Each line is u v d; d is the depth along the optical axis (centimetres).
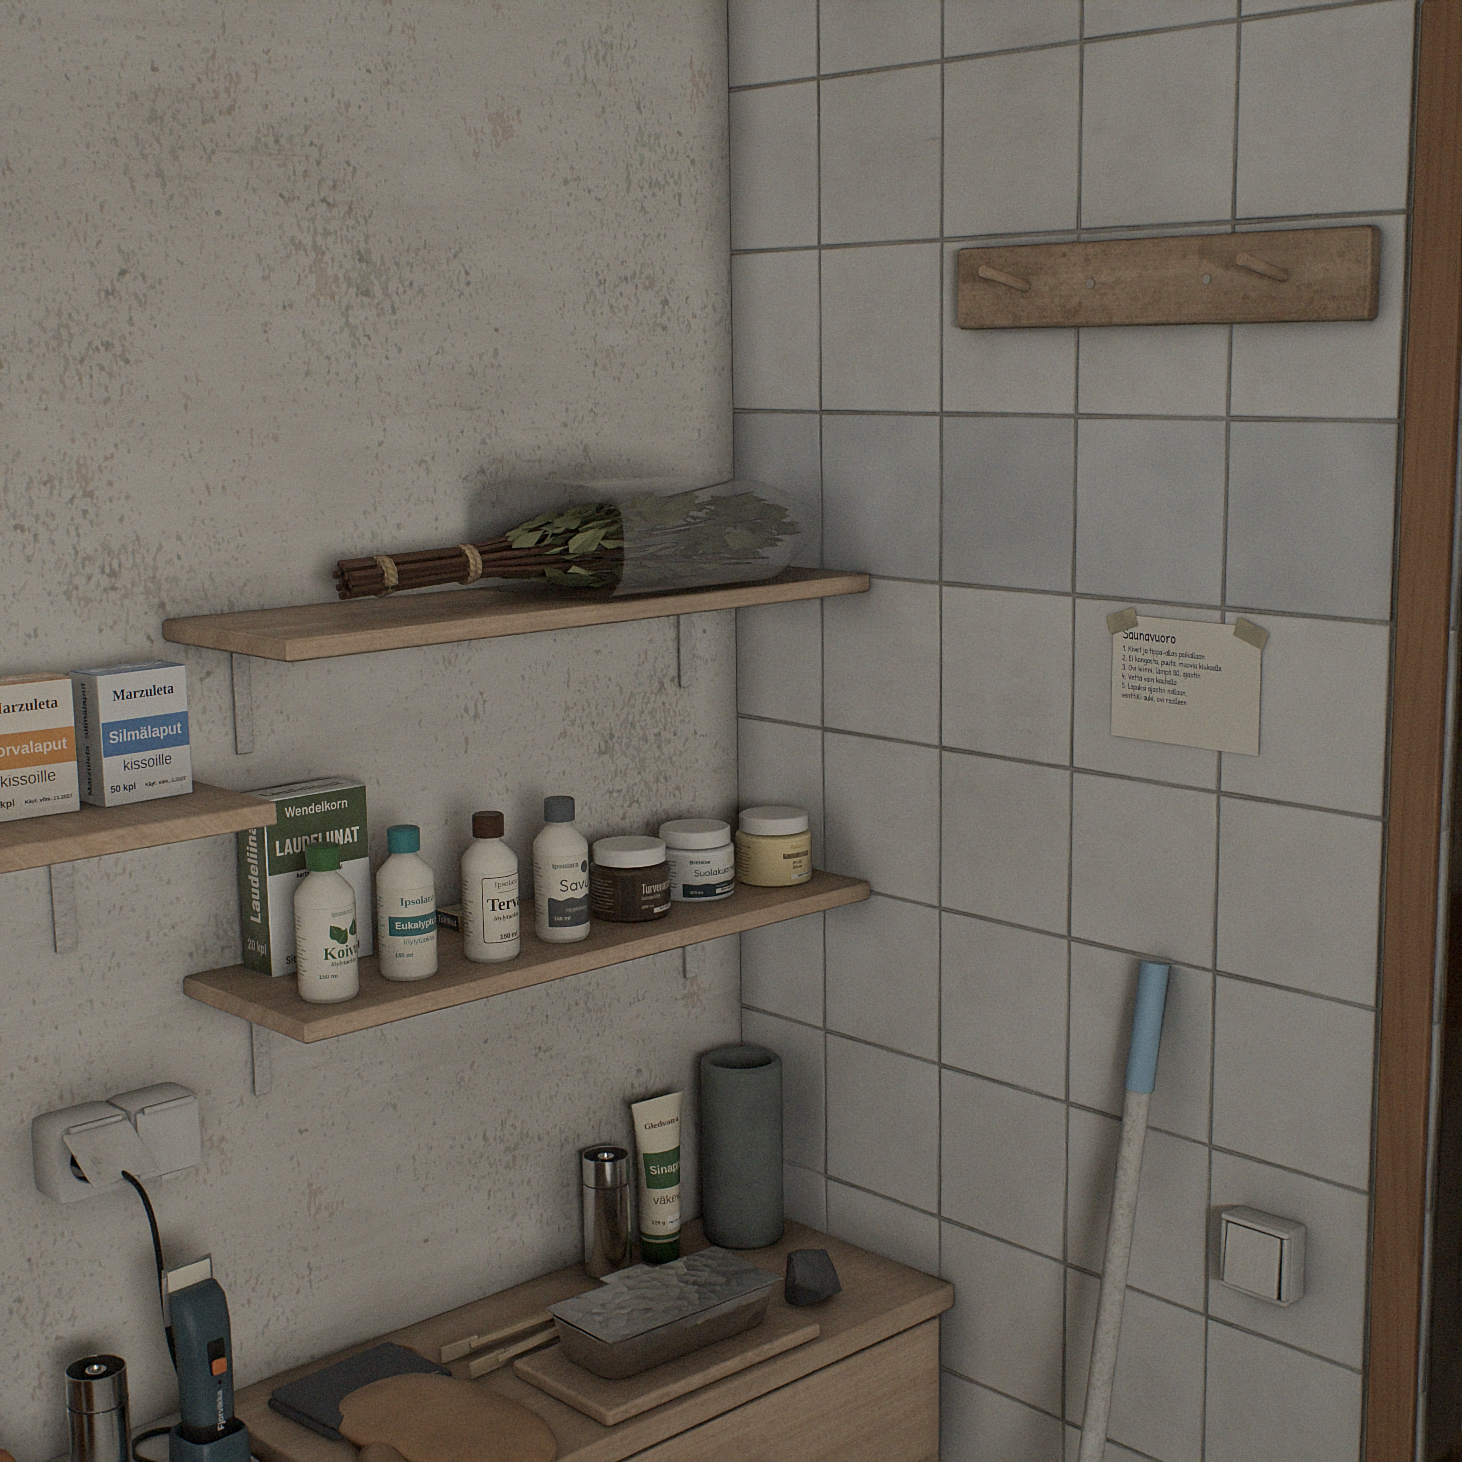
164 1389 188.0
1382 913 173.2
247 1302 192.7
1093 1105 197.0
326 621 176.2
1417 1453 177.1
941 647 203.5
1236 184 174.2
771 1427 196.9
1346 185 167.2
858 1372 204.3
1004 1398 209.7
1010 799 199.5
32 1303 178.6
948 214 196.0
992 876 202.3
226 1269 190.8
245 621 176.9
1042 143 187.5
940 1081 210.7
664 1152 216.2
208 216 177.9
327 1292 198.4
